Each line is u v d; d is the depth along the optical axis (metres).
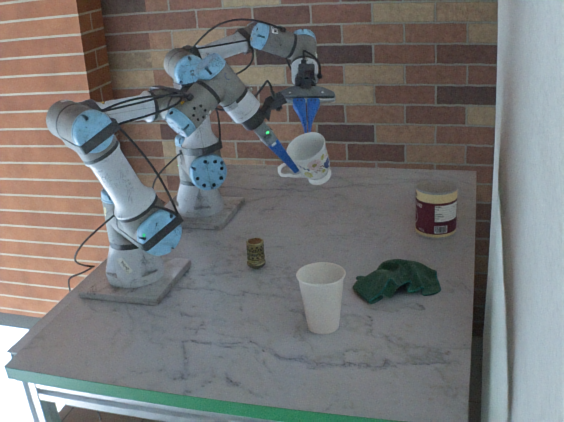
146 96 1.219
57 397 1.204
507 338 1.222
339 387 1.091
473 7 2.265
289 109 2.595
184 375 1.150
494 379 1.575
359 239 1.615
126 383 1.137
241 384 1.117
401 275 1.346
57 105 1.247
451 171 2.015
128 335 1.281
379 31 2.388
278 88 2.575
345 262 1.508
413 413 1.014
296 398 1.072
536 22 0.855
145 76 2.705
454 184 1.589
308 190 1.946
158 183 2.881
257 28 1.566
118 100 1.312
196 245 1.647
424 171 2.030
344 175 2.044
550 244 0.658
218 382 1.126
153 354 1.216
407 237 1.606
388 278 1.322
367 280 1.372
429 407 1.024
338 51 2.457
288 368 1.151
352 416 1.022
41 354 1.233
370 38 2.407
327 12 2.412
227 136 2.710
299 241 1.628
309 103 1.538
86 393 1.177
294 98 1.546
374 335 1.226
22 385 1.220
